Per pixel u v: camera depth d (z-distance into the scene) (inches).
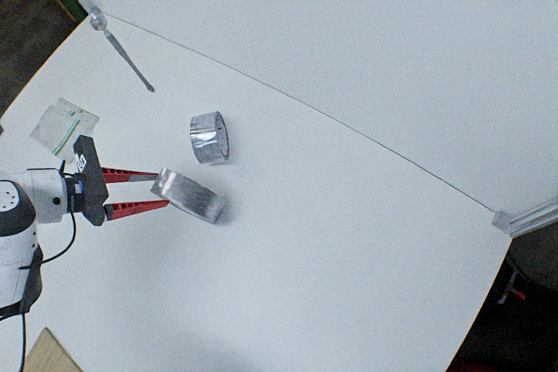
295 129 29.41
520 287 49.41
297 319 24.15
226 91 31.91
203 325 24.94
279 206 27.30
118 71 35.45
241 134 30.03
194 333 24.81
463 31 13.28
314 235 26.10
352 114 26.54
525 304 48.28
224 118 30.88
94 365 24.85
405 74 18.52
